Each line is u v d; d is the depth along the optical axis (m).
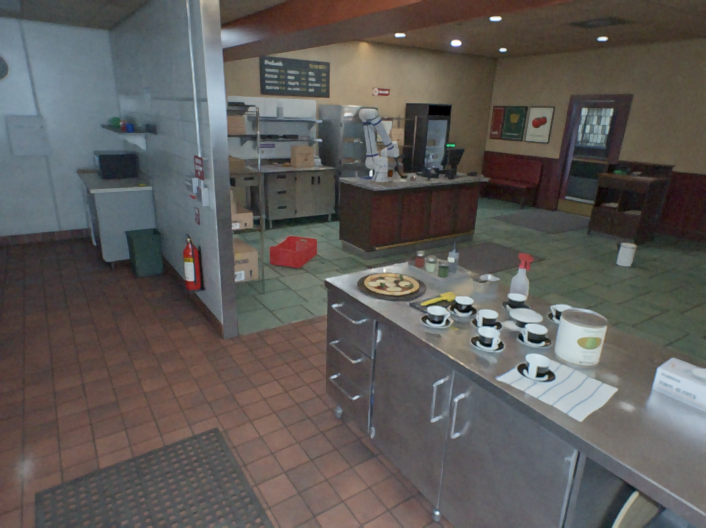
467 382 1.734
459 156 6.505
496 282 2.447
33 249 5.717
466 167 10.102
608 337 1.988
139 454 2.482
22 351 3.447
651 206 6.757
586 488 1.464
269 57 6.975
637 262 6.054
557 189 8.955
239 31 4.595
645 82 7.458
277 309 4.287
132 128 4.924
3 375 3.149
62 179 5.951
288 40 4.192
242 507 2.175
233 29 4.712
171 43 3.617
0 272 4.949
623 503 1.716
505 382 1.626
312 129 7.730
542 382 1.612
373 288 2.378
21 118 5.435
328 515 2.151
